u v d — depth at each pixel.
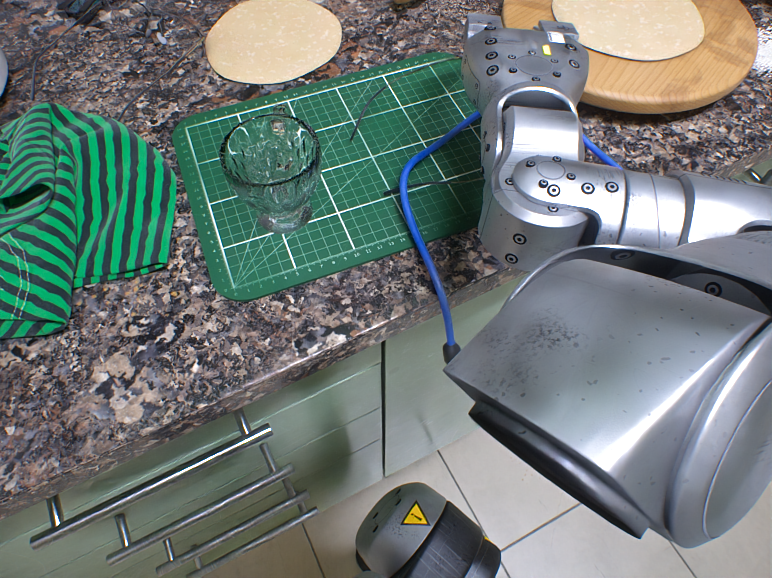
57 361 0.407
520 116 0.315
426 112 0.534
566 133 0.310
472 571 0.495
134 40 0.600
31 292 0.416
